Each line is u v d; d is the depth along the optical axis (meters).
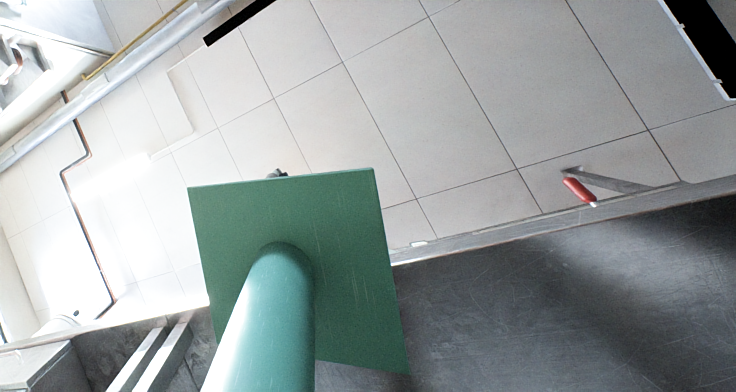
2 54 1.993
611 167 1.596
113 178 3.044
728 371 0.336
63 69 2.789
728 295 0.330
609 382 0.378
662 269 0.349
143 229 3.041
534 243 0.395
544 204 1.726
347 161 2.151
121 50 2.792
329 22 2.106
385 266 0.413
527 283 0.402
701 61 1.416
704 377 0.344
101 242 3.322
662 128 1.507
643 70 1.513
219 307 0.537
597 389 0.383
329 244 0.443
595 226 0.369
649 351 0.360
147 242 3.037
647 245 0.352
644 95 1.521
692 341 0.345
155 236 2.984
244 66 2.405
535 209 1.744
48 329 1.256
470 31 1.785
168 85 2.732
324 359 0.464
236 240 0.508
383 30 1.973
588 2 1.569
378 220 0.411
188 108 2.667
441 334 0.451
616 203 0.380
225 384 0.229
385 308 0.419
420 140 1.950
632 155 1.559
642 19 1.497
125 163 3.052
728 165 1.431
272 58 2.304
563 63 1.632
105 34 2.933
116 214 3.180
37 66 2.222
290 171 2.336
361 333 0.436
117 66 2.687
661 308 0.352
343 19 2.067
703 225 0.332
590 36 1.579
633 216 0.354
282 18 2.240
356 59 2.059
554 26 1.632
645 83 1.515
